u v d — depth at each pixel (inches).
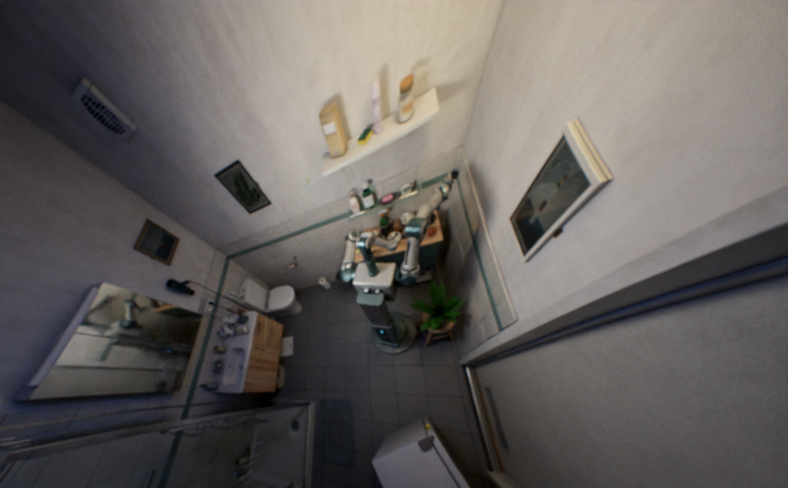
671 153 16.38
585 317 24.77
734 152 14.34
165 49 40.33
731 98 14.57
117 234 61.27
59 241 52.37
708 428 19.95
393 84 41.88
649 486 25.05
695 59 15.89
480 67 40.71
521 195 29.30
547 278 26.82
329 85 42.05
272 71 40.91
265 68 40.67
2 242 46.81
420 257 70.78
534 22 28.74
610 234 19.65
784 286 16.12
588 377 28.35
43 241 50.59
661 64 17.22
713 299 18.31
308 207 68.02
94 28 40.01
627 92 18.79
